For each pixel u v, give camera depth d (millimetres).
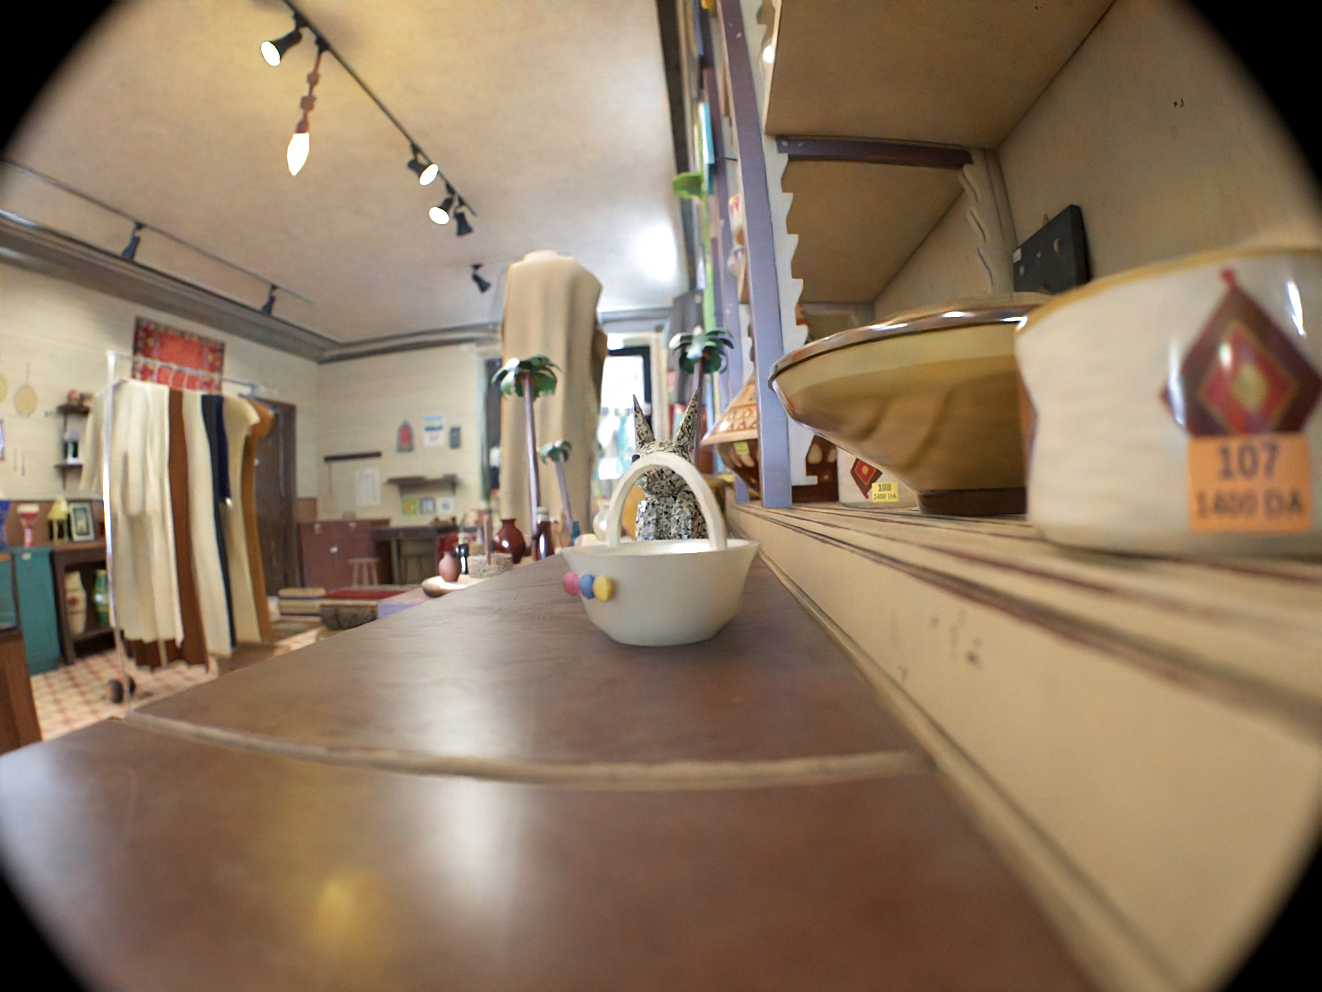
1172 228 336
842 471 550
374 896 74
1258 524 71
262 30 1747
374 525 6621
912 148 614
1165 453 87
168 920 57
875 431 287
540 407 1722
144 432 2168
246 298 4883
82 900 53
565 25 2152
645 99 2795
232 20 1616
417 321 6437
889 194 752
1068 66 404
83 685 2615
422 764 129
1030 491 137
